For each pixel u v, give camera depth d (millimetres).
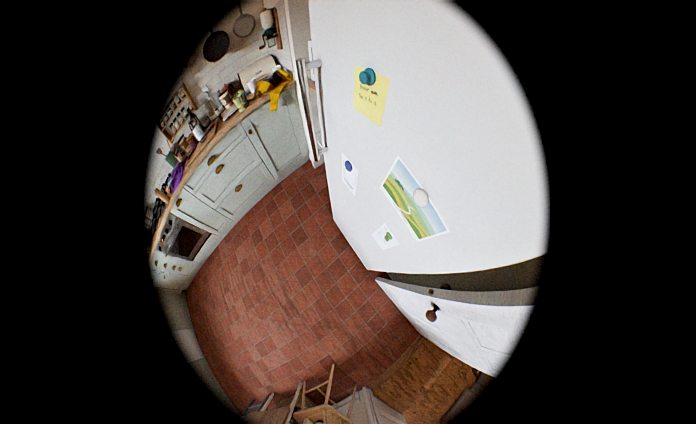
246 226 1191
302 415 294
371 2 51
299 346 842
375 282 1098
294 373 715
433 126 114
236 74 534
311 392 640
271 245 1152
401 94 124
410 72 95
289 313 951
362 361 821
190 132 450
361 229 596
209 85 381
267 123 770
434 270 245
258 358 706
